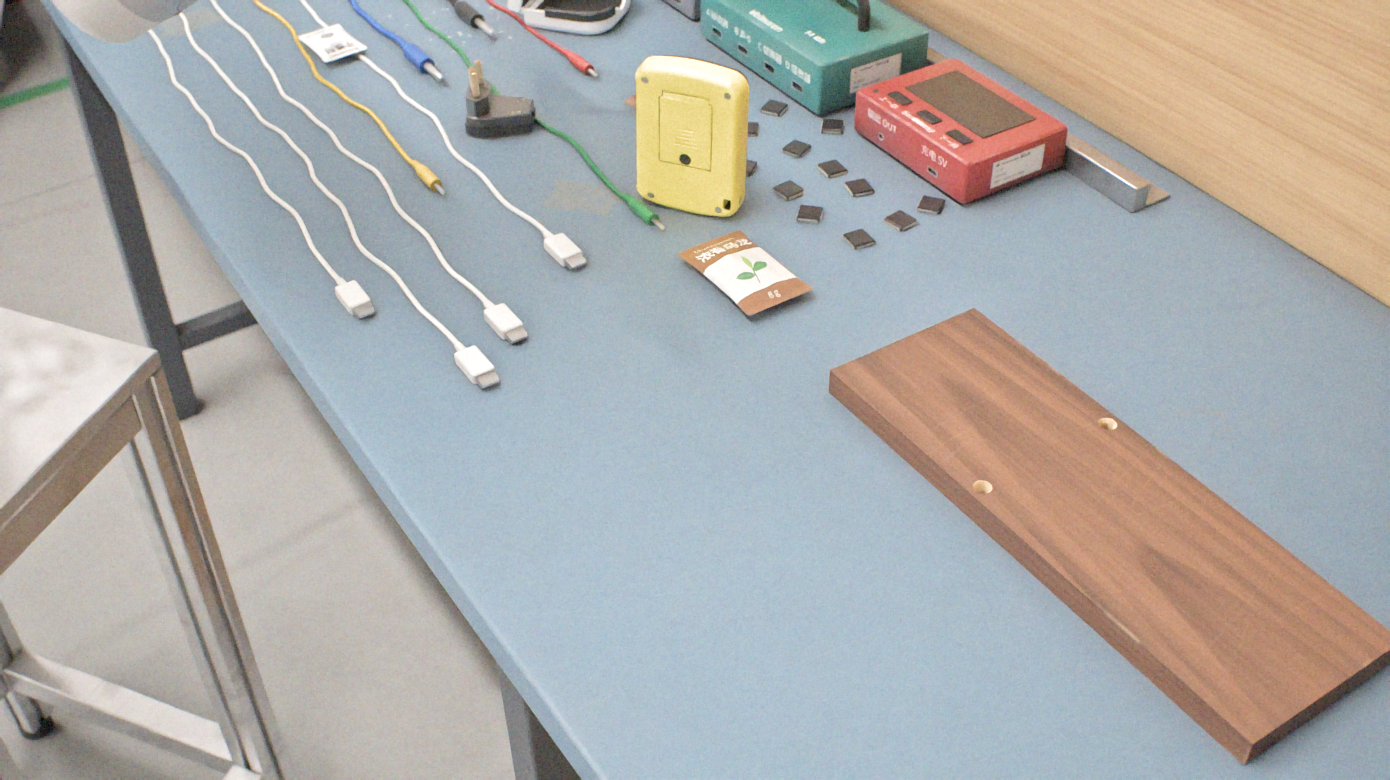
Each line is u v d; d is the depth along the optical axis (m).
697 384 0.947
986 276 1.028
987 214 1.085
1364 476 0.871
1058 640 0.784
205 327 2.082
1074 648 0.780
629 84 1.239
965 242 1.059
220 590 1.361
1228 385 0.937
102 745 1.710
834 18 1.215
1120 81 1.134
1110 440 0.874
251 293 1.034
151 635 1.838
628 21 1.326
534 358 0.970
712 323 0.994
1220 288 1.014
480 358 0.957
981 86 1.145
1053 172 1.127
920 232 1.069
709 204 1.077
